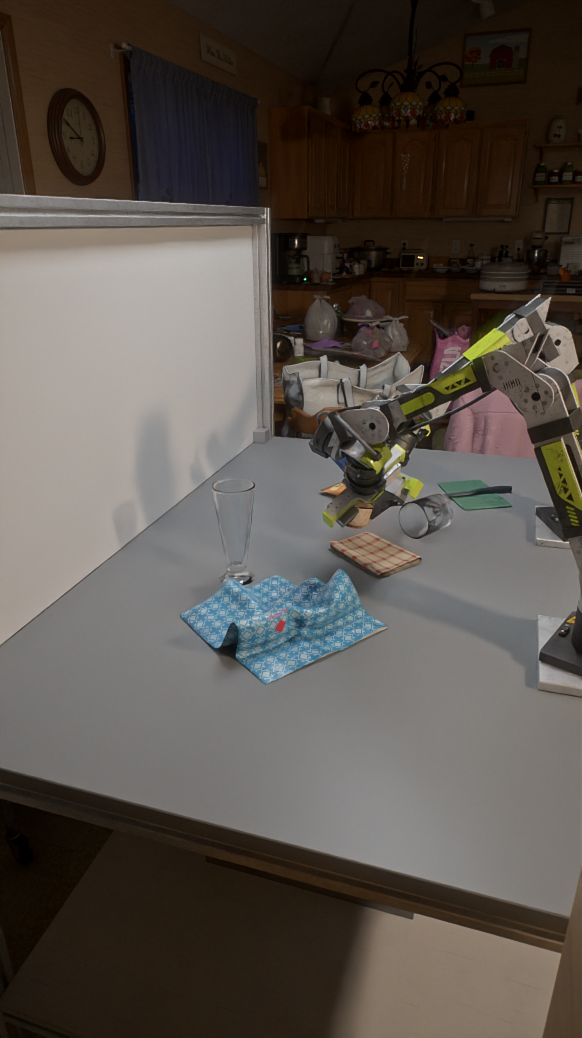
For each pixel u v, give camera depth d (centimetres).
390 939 114.1
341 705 90.7
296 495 160.8
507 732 85.7
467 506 152.8
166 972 109.4
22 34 270.8
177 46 380.2
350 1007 104.3
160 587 120.6
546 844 70.3
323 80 590.5
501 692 93.0
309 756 82.1
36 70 280.4
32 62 277.7
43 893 148.2
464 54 592.6
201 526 144.7
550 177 597.5
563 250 588.6
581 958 43.2
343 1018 102.8
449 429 249.2
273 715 89.0
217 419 173.1
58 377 110.1
